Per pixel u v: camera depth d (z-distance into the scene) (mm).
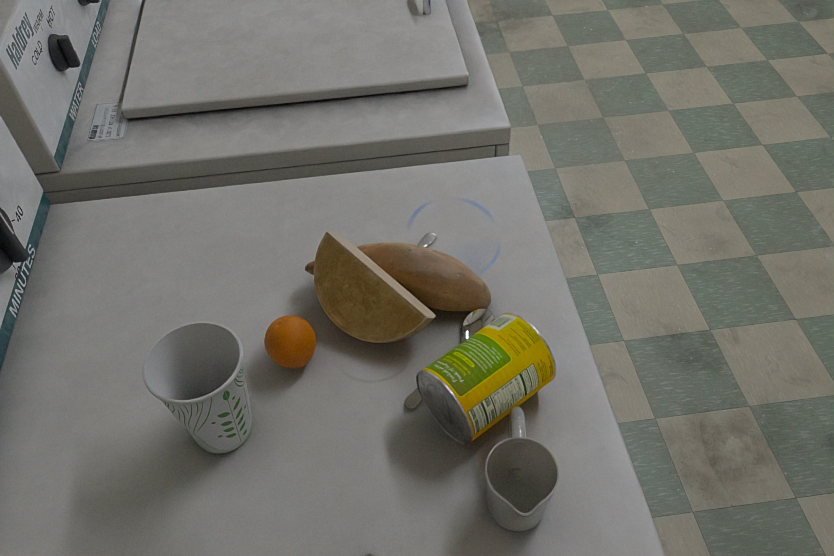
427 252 725
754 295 1927
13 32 824
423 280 713
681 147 2338
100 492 624
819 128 2381
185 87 988
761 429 1668
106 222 845
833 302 1905
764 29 2784
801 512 1538
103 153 930
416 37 1057
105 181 925
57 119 914
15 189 781
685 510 1546
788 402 1712
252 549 588
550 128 2423
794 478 1588
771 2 2912
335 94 985
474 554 580
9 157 777
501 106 974
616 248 2053
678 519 1534
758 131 2380
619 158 2311
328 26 1083
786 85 2542
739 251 2033
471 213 839
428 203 852
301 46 1049
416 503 609
